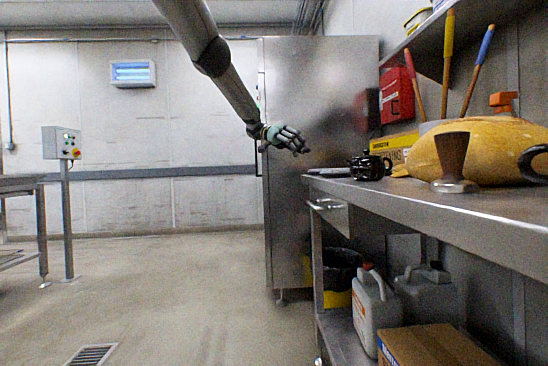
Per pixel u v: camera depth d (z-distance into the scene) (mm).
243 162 3231
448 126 389
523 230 163
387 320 776
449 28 513
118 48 3139
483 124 365
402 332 705
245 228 3237
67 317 1473
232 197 3230
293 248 1480
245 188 3237
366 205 410
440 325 729
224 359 1103
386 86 1323
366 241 1501
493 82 801
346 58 1481
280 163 1470
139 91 3158
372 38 1487
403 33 1280
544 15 652
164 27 3146
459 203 243
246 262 2212
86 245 2925
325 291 1206
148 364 1091
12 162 3096
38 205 1878
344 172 747
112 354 1159
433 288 851
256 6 2853
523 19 704
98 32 3125
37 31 3090
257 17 3064
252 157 3236
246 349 1158
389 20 1409
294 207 1477
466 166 351
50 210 3124
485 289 861
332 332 922
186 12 401
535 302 702
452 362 593
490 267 838
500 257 180
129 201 3169
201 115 3198
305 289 1693
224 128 3214
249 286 1766
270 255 1476
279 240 1476
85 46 3119
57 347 1221
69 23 3036
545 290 676
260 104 1462
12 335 1326
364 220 597
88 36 3120
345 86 1483
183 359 1112
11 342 1271
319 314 1035
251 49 3218
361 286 876
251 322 1357
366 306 791
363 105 1489
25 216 3111
